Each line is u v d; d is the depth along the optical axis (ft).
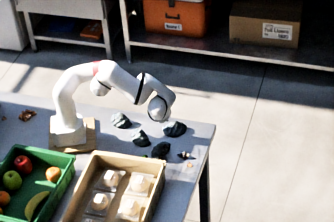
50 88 14.721
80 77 8.874
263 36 14.143
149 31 14.933
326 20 14.949
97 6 14.052
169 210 8.200
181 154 8.865
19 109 9.861
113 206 8.249
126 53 15.052
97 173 8.700
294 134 13.120
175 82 14.604
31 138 9.357
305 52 14.071
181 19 14.478
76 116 9.015
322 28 14.715
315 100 13.859
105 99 14.309
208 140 9.106
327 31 14.616
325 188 11.988
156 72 14.919
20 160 8.667
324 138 12.978
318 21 14.935
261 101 13.942
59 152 8.698
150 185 8.482
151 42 14.689
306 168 12.399
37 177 8.707
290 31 13.886
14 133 9.459
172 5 14.252
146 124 9.433
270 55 14.062
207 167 9.679
